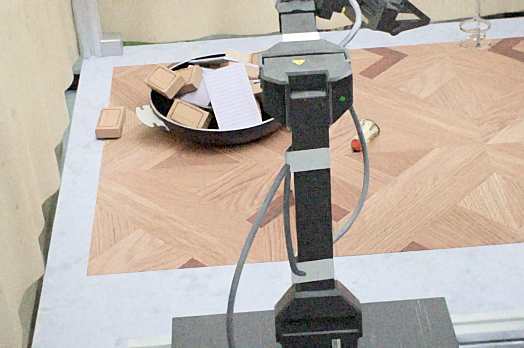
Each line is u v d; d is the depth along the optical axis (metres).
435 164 1.864
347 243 1.701
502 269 1.631
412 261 1.658
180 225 1.763
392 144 1.921
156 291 1.634
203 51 2.245
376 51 2.202
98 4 2.253
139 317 1.588
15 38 1.677
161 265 1.682
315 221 1.210
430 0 2.270
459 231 1.710
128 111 2.064
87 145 1.976
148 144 1.966
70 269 1.688
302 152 1.166
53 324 1.586
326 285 1.248
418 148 1.907
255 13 2.267
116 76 2.177
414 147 1.910
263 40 2.270
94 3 2.183
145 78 2.003
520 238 1.687
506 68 2.117
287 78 1.147
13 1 1.653
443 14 2.290
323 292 1.250
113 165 1.916
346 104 1.169
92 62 2.233
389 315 1.494
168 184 1.859
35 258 1.655
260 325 1.492
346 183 1.832
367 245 1.694
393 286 1.613
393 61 2.165
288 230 1.200
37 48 1.863
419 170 1.852
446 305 1.504
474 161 1.864
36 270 1.664
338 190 1.817
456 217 1.739
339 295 1.249
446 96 2.044
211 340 1.473
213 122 2.005
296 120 1.154
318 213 1.206
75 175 1.899
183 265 1.679
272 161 1.899
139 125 2.021
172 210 1.797
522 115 1.975
